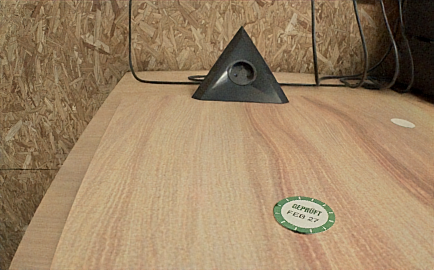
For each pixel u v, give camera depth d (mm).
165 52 487
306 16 510
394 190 149
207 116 258
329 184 156
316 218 126
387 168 176
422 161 187
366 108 321
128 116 250
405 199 140
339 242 111
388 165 180
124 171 159
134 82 397
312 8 371
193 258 101
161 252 103
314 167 175
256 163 178
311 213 129
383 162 184
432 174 167
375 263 97
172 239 110
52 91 465
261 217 127
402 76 507
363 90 438
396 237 111
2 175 496
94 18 436
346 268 96
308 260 102
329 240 112
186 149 192
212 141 206
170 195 140
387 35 556
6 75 429
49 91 463
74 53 450
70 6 417
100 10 433
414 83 475
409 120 289
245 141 209
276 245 110
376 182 158
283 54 530
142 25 460
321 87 427
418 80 463
